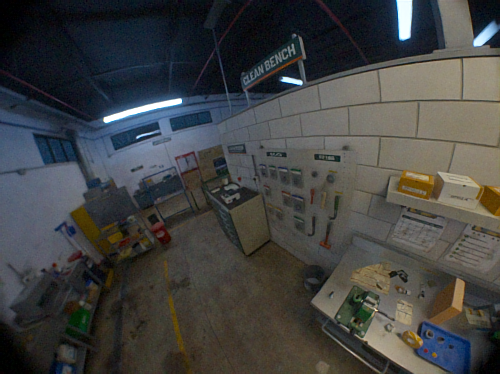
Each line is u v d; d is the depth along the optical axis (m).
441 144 0.337
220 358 0.801
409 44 1.755
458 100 0.212
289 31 2.167
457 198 0.246
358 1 1.041
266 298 1.398
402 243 0.626
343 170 0.844
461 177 0.251
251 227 1.957
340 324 0.457
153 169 5.302
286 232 1.853
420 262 0.499
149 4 0.837
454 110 0.240
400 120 0.469
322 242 1.202
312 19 1.731
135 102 3.776
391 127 0.522
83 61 1.071
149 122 4.738
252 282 1.651
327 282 0.749
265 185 1.743
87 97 1.999
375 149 0.645
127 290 1.551
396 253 0.644
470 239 0.257
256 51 2.983
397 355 0.228
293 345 0.845
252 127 1.547
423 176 0.384
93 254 1.952
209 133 6.542
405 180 0.424
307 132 1.008
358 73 0.531
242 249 1.979
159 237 2.592
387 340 0.309
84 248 1.760
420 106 0.361
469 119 0.198
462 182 0.230
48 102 1.203
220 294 1.533
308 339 0.863
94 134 3.440
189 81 3.922
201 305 1.392
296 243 1.751
